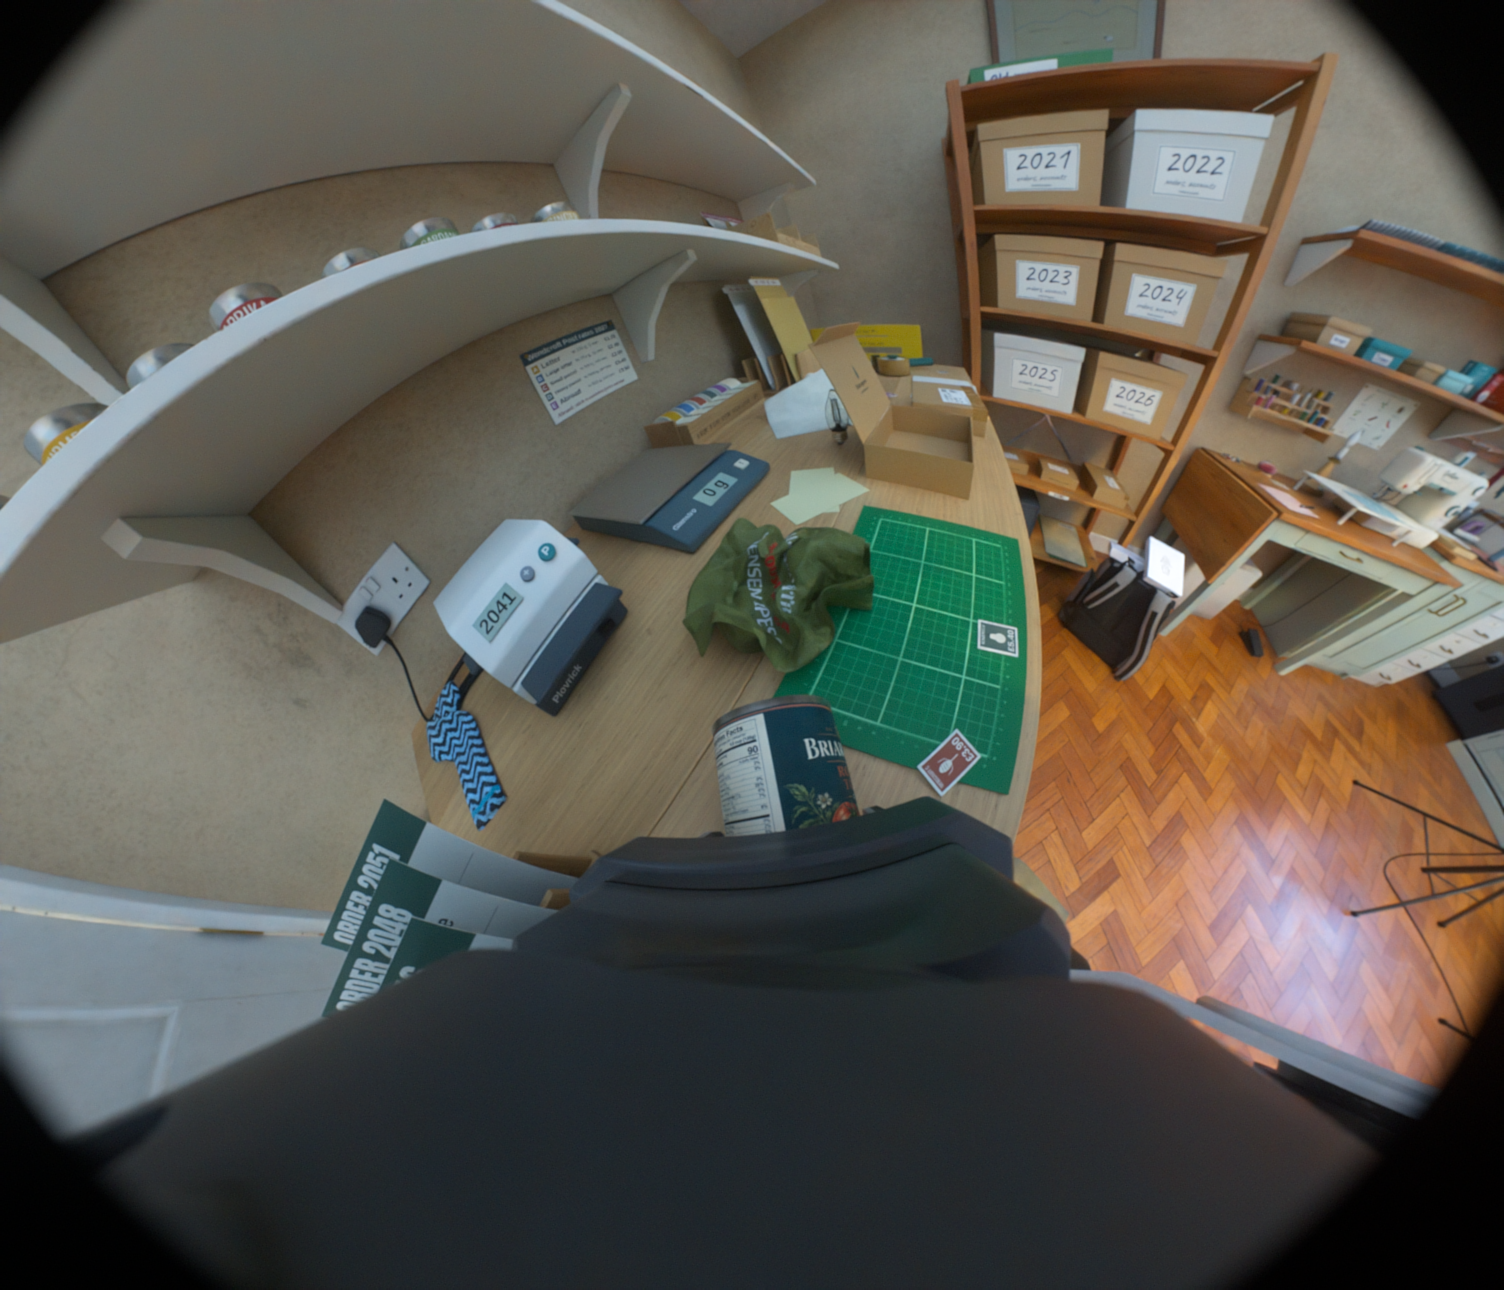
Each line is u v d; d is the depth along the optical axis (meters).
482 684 0.315
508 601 0.210
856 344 0.327
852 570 0.220
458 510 0.335
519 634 0.210
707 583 0.271
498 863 0.095
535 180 0.149
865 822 0.064
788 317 0.570
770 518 0.345
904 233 0.535
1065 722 0.637
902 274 0.692
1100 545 0.901
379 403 0.182
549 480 0.452
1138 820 0.287
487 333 0.256
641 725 0.226
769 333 0.642
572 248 0.161
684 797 0.181
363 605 0.228
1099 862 0.298
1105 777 0.441
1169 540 0.553
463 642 0.185
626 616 0.311
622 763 0.208
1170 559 0.345
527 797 0.202
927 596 0.219
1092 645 0.699
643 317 0.414
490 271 0.126
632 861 0.058
